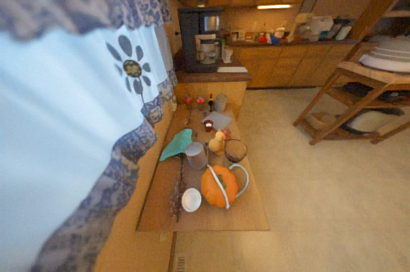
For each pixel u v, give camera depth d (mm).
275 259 736
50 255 139
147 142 347
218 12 627
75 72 169
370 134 1332
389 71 822
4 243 110
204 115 775
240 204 406
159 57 455
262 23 2062
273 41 1749
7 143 105
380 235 803
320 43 1791
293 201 965
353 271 693
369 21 1885
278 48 1848
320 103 2044
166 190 447
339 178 1092
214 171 400
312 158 1254
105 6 146
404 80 750
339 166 1179
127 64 286
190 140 604
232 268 714
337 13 1970
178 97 912
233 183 373
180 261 739
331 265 712
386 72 825
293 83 2304
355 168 1159
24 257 120
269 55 1923
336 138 1294
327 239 796
